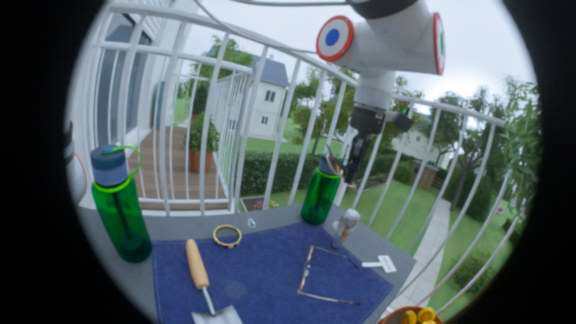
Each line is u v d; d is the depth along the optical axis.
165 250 0.202
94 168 0.094
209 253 0.252
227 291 0.183
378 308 0.187
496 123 0.273
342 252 0.357
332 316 0.173
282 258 0.305
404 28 0.114
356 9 0.126
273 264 0.281
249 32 0.326
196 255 0.213
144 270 0.134
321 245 0.374
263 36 0.349
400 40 0.129
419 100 0.501
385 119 0.304
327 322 0.159
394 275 0.279
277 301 0.193
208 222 0.343
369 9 0.112
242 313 0.150
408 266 0.306
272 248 0.328
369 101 0.288
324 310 0.186
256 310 0.164
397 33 0.123
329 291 0.233
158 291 0.114
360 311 0.182
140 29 0.181
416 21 0.104
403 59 0.151
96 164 0.096
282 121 0.475
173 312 0.095
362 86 0.295
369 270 0.297
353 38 0.185
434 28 0.103
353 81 0.588
